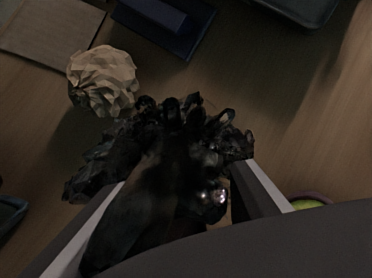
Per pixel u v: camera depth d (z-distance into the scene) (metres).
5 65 0.296
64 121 0.280
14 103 0.289
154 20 0.236
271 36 0.256
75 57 0.233
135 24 0.267
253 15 0.261
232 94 0.255
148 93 0.269
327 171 0.234
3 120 0.288
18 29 0.295
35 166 0.277
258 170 0.082
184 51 0.256
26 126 0.284
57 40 0.288
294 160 0.239
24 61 0.294
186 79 0.264
